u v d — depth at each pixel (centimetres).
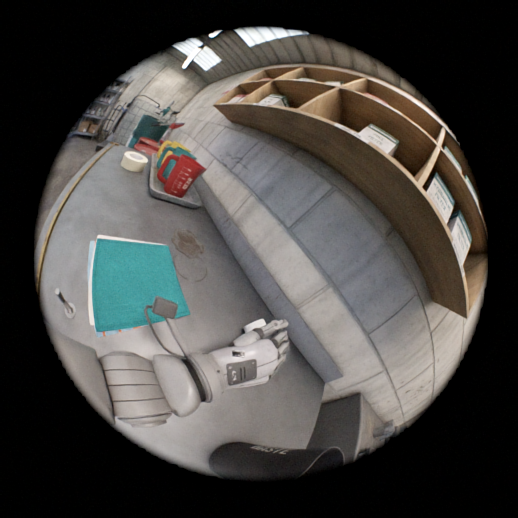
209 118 79.4
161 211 35.3
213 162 65.7
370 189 26.4
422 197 10.7
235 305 34.6
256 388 19.2
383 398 16.9
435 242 11.7
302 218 42.0
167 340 16.0
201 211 56.8
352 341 31.5
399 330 23.3
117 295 13.1
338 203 35.9
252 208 51.0
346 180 34.1
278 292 43.0
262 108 28.7
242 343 15.0
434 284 15.2
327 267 37.6
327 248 37.7
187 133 98.9
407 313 22.7
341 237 35.7
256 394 18.0
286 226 44.6
